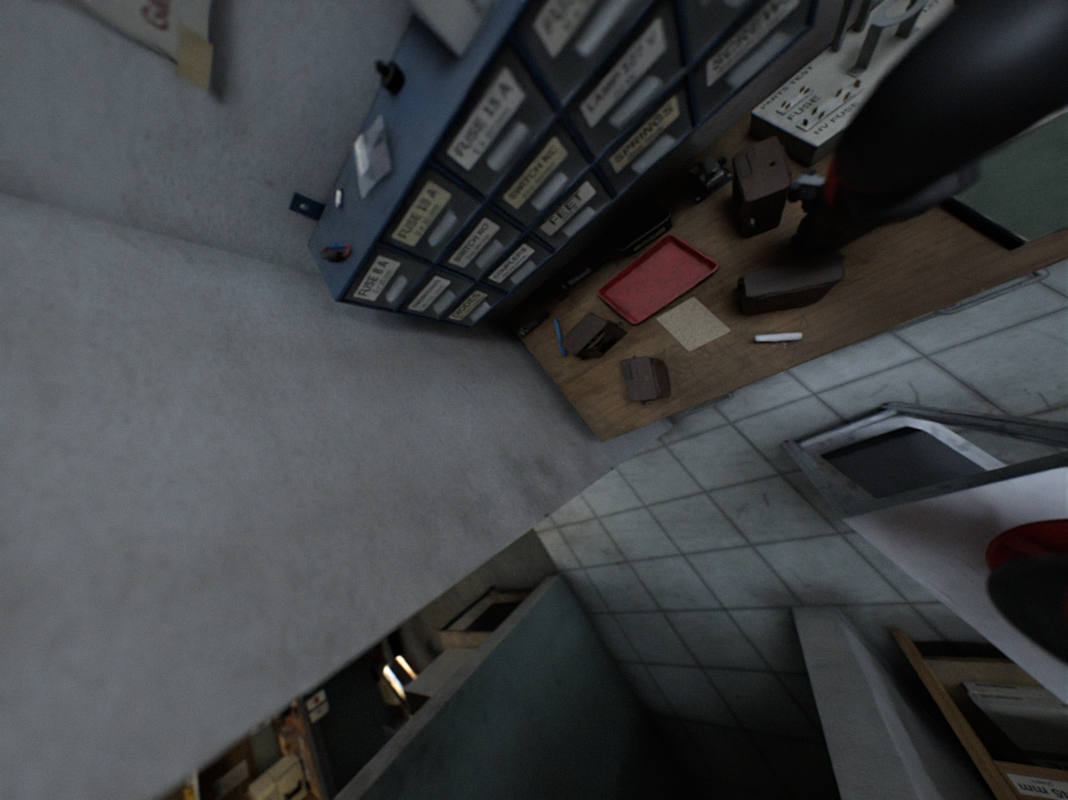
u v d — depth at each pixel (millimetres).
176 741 165
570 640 1598
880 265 450
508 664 1331
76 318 263
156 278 332
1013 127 157
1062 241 364
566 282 740
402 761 951
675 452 1446
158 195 336
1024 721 792
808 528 1178
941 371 971
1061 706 765
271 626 215
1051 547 405
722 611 1363
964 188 225
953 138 165
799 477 1186
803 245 472
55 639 163
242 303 380
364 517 303
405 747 975
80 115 266
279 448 296
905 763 673
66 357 242
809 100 447
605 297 678
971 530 452
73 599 174
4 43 223
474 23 229
